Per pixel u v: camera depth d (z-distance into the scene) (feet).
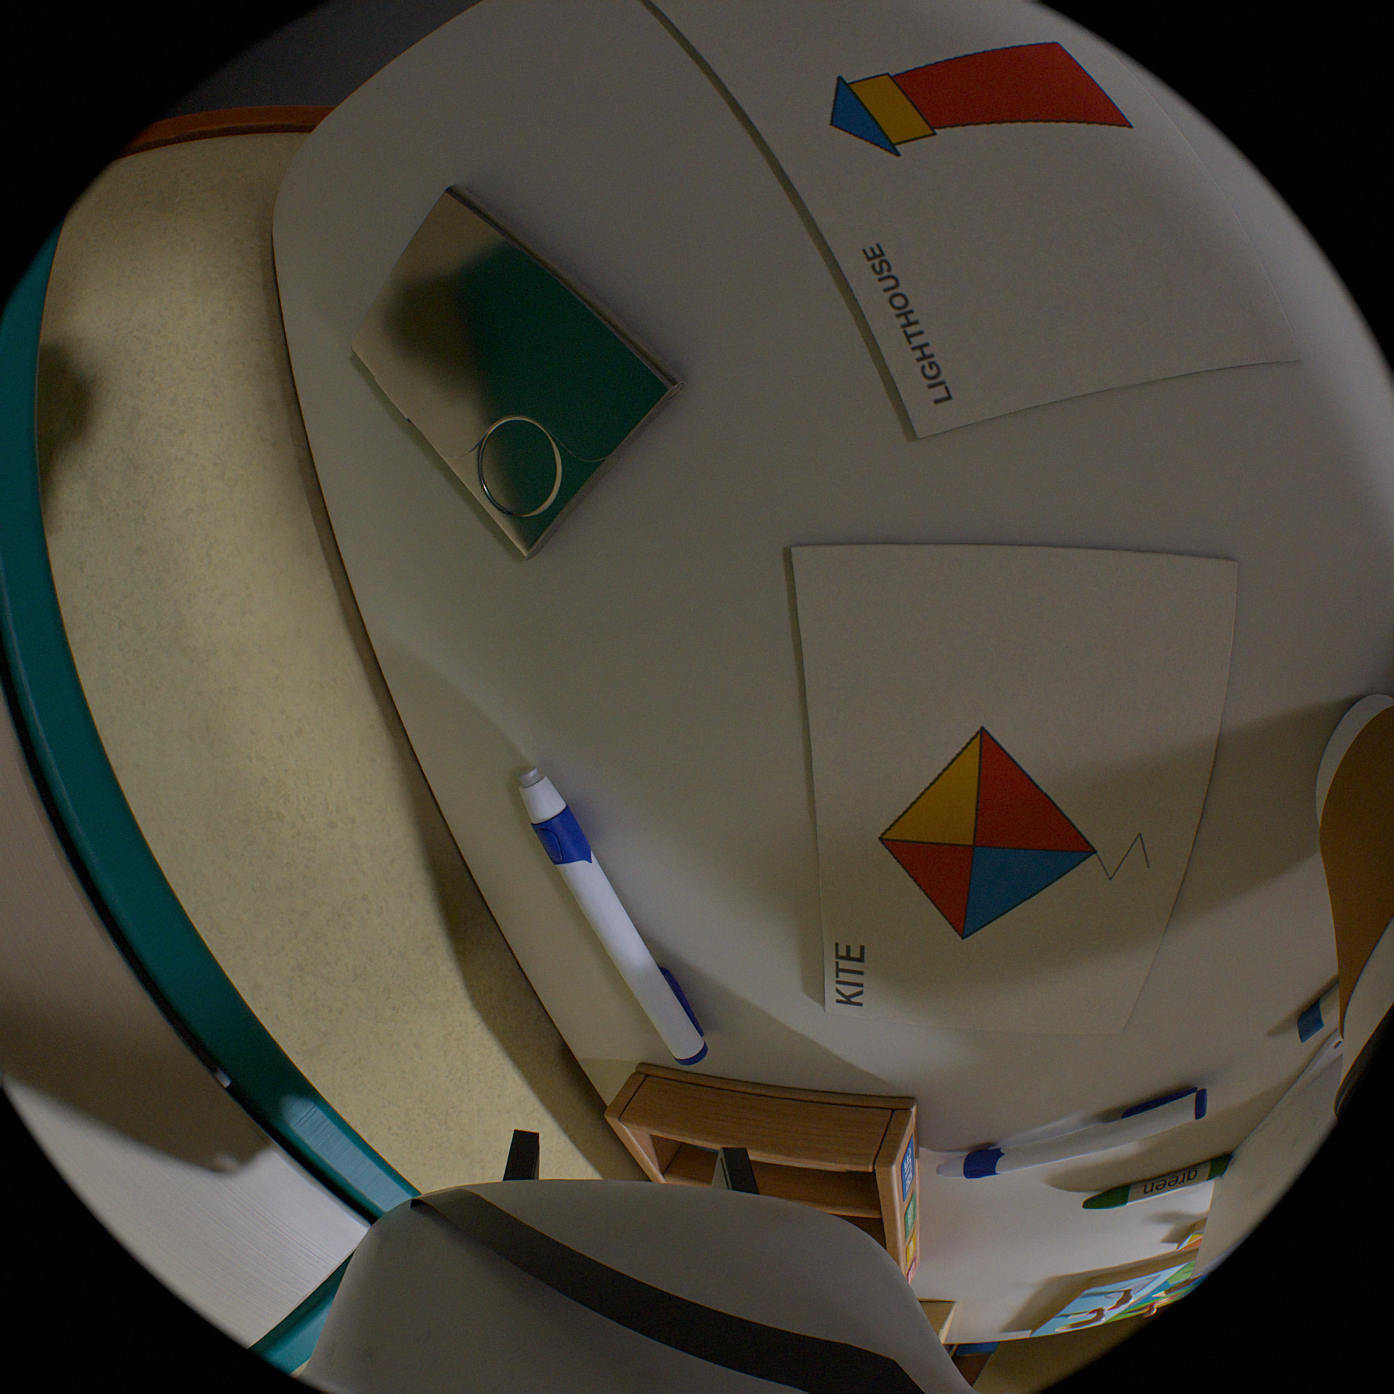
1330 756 0.316
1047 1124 0.629
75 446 0.422
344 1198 0.297
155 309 0.480
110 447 0.469
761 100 0.332
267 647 0.679
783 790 0.590
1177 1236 0.629
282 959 0.641
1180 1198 0.585
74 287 0.340
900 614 0.475
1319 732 0.337
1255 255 0.212
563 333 0.472
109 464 0.472
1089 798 0.460
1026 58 0.216
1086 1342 1.445
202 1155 0.189
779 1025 0.731
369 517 0.673
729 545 0.518
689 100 0.355
